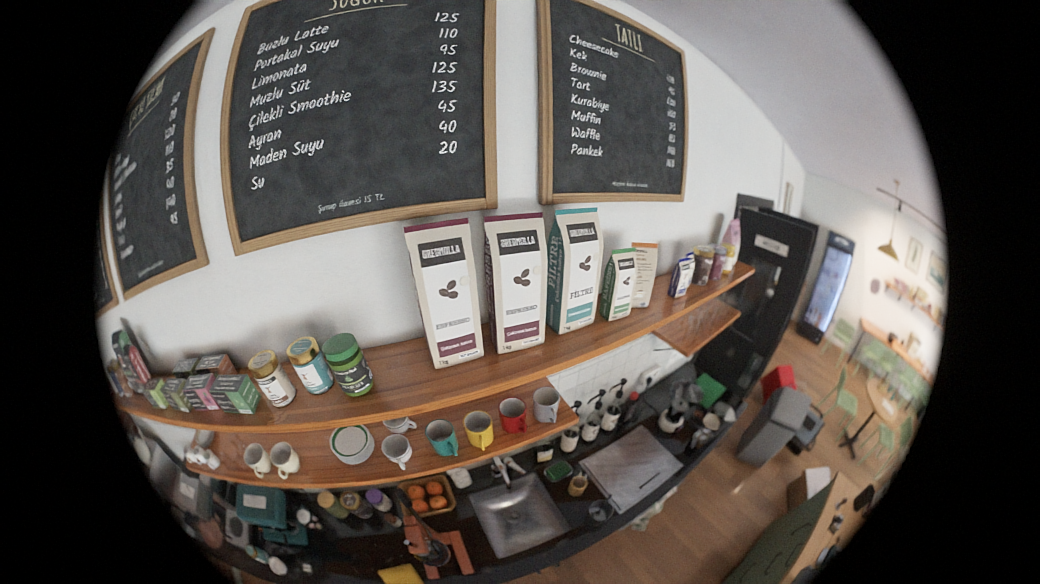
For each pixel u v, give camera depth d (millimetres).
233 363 427
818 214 2501
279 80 282
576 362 616
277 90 291
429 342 529
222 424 253
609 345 651
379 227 538
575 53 537
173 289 261
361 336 606
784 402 1162
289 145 362
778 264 1068
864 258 1623
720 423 1101
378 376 529
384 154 470
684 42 663
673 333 1133
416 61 411
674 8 458
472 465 1021
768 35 336
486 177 578
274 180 371
